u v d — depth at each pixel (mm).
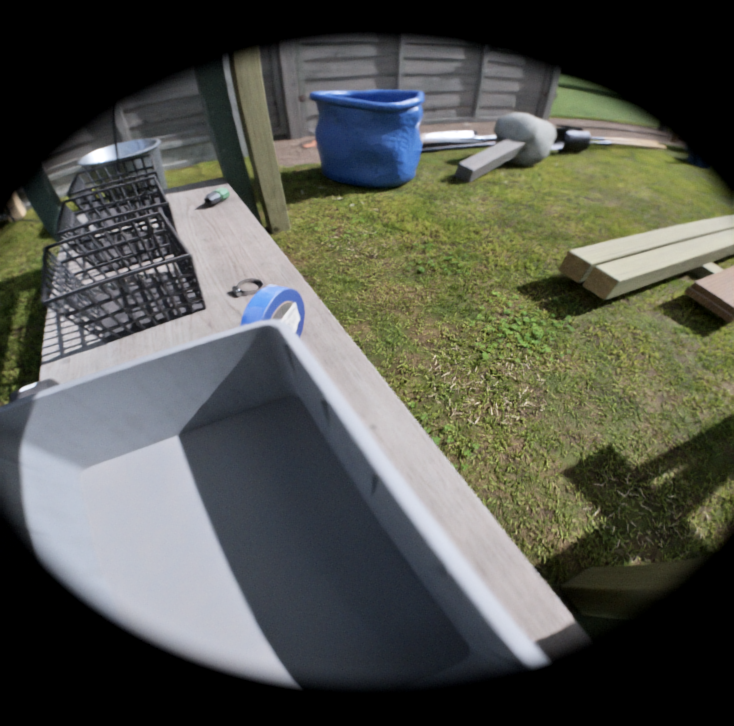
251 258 649
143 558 303
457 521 339
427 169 1502
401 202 1243
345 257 1000
